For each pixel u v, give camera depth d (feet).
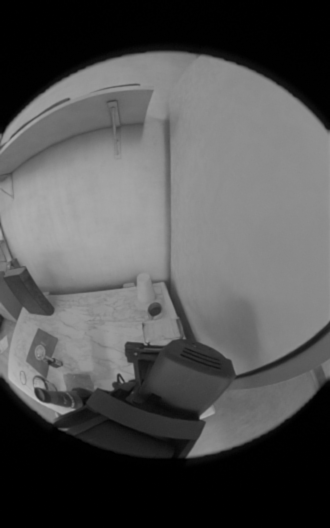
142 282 1.463
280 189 0.261
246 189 0.415
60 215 1.304
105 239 1.703
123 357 0.970
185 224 1.166
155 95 0.686
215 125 0.403
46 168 0.868
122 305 1.567
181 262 1.460
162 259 2.147
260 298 0.424
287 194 0.241
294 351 0.211
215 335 0.823
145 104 0.538
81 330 1.160
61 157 0.889
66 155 0.905
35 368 0.429
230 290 0.640
